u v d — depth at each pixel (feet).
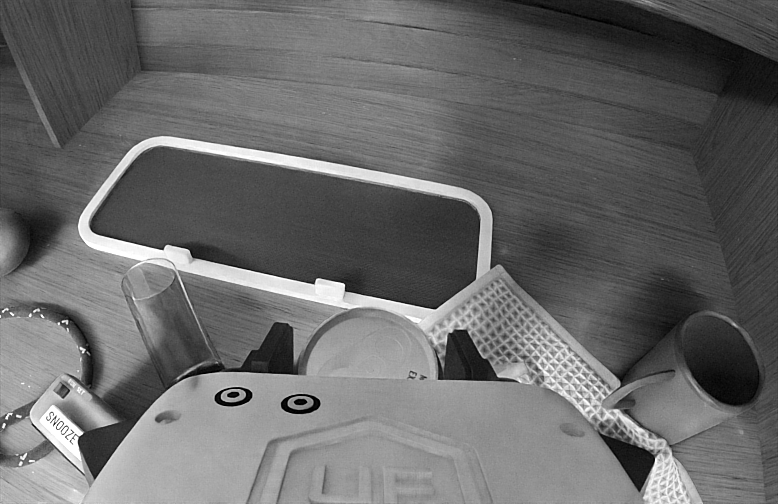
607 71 1.742
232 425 0.272
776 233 1.232
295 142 1.686
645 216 1.604
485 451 0.257
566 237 1.502
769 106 1.344
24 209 1.394
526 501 0.213
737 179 1.507
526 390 0.338
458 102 1.946
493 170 1.676
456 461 0.246
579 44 1.684
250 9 1.757
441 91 1.919
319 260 1.366
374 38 1.787
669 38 1.607
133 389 1.068
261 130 1.717
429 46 1.784
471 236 1.469
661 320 1.321
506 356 1.207
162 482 0.213
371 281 1.321
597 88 1.802
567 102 1.870
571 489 0.223
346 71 1.903
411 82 1.907
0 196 1.422
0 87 1.858
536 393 0.334
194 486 0.212
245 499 0.206
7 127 1.666
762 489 0.984
